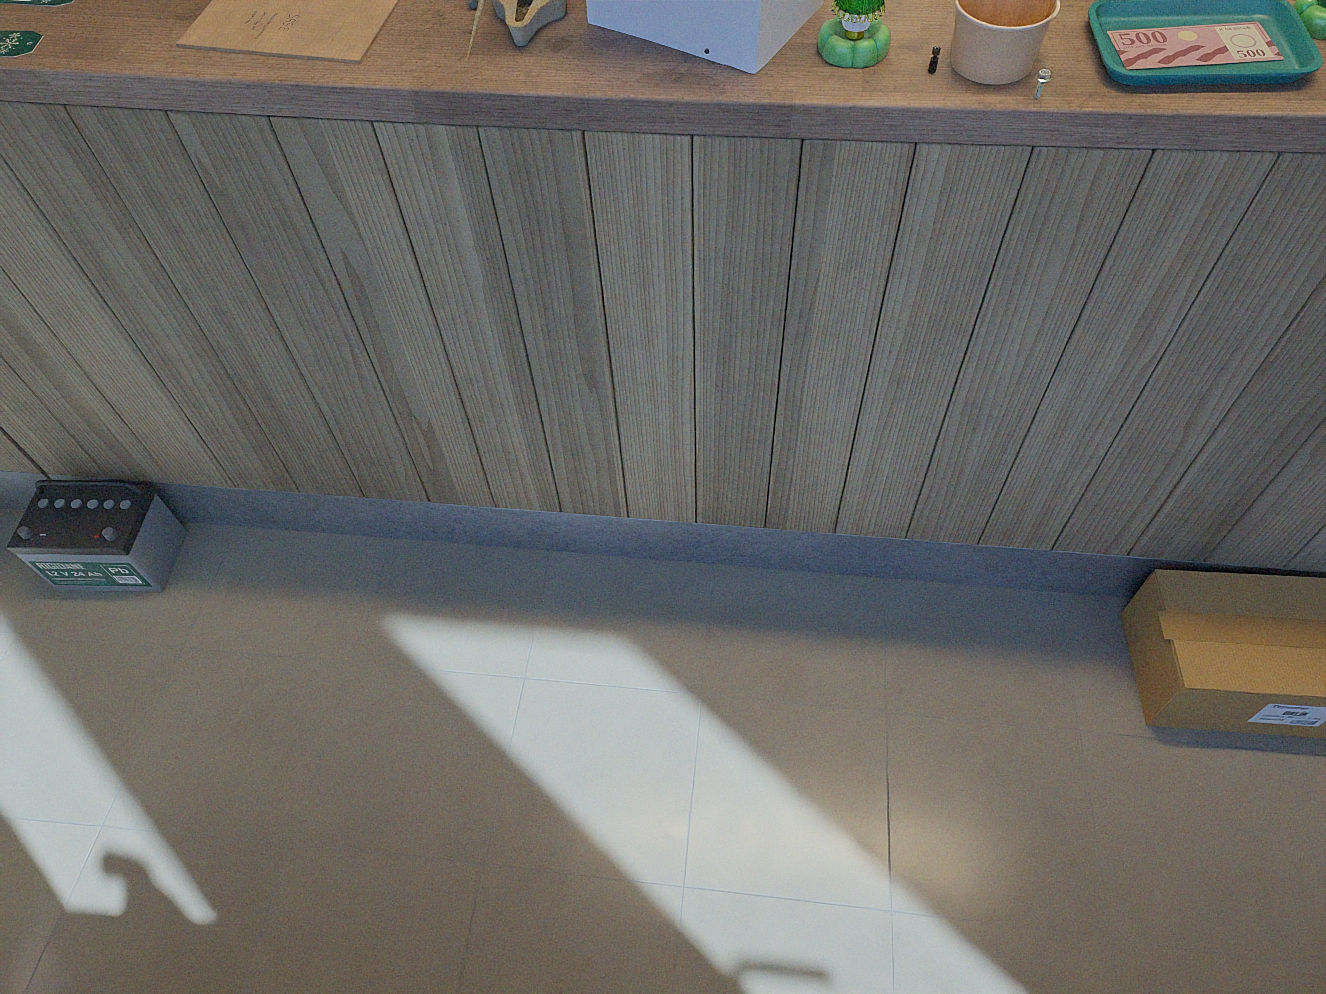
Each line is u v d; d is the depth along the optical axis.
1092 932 1.361
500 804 1.490
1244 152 0.963
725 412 1.374
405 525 1.737
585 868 1.431
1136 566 1.578
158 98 1.052
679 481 1.527
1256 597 1.487
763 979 1.339
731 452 1.449
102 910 1.425
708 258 1.145
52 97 1.069
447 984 1.350
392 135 1.055
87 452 1.660
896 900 1.392
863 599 1.675
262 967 1.372
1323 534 1.451
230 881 1.440
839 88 0.978
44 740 1.579
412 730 1.565
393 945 1.381
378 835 1.470
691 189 1.069
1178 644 1.446
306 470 1.624
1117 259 1.081
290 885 1.434
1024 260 1.096
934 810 1.463
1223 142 0.954
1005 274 1.115
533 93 0.994
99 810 1.510
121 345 1.407
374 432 1.512
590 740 1.544
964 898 1.391
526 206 1.112
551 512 1.647
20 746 1.575
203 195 1.157
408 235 1.174
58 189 1.177
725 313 1.215
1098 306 1.139
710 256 1.142
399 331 1.313
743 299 1.192
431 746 1.548
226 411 1.511
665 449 1.462
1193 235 1.045
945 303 1.161
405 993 1.345
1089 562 1.584
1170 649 1.456
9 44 1.068
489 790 1.503
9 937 1.409
